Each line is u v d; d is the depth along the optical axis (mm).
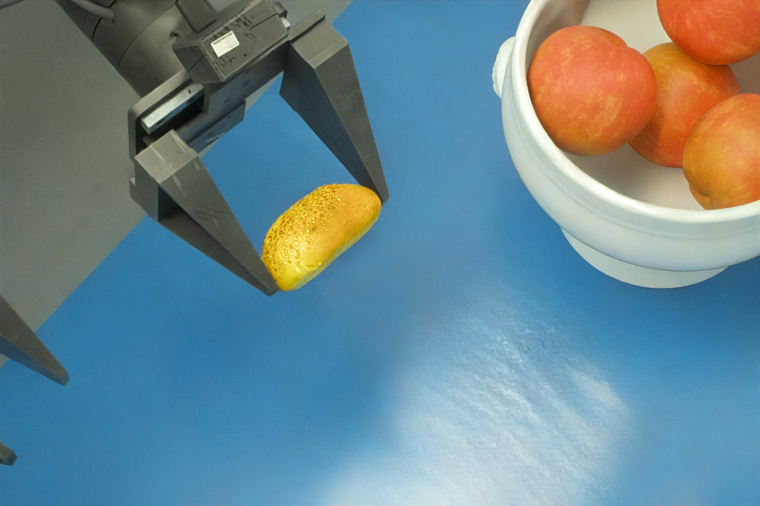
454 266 971
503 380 938
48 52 1035
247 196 989
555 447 919
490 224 985
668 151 903
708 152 845
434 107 1023
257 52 648
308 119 768
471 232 982
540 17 896
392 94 1027
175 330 946
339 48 719
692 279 965
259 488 902
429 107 1023
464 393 933
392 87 1029
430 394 932
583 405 932
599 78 827
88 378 930
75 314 948
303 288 961
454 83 1032
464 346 947
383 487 905
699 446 923
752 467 918
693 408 933
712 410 933
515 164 872
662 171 955
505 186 998
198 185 692
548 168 834
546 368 942
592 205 827
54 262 965
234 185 992
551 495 906
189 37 655
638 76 840
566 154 949
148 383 929
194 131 728
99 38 715
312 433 919
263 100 1022
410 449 916
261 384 931
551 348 948
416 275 967
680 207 944
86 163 998
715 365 946
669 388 939
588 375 941
